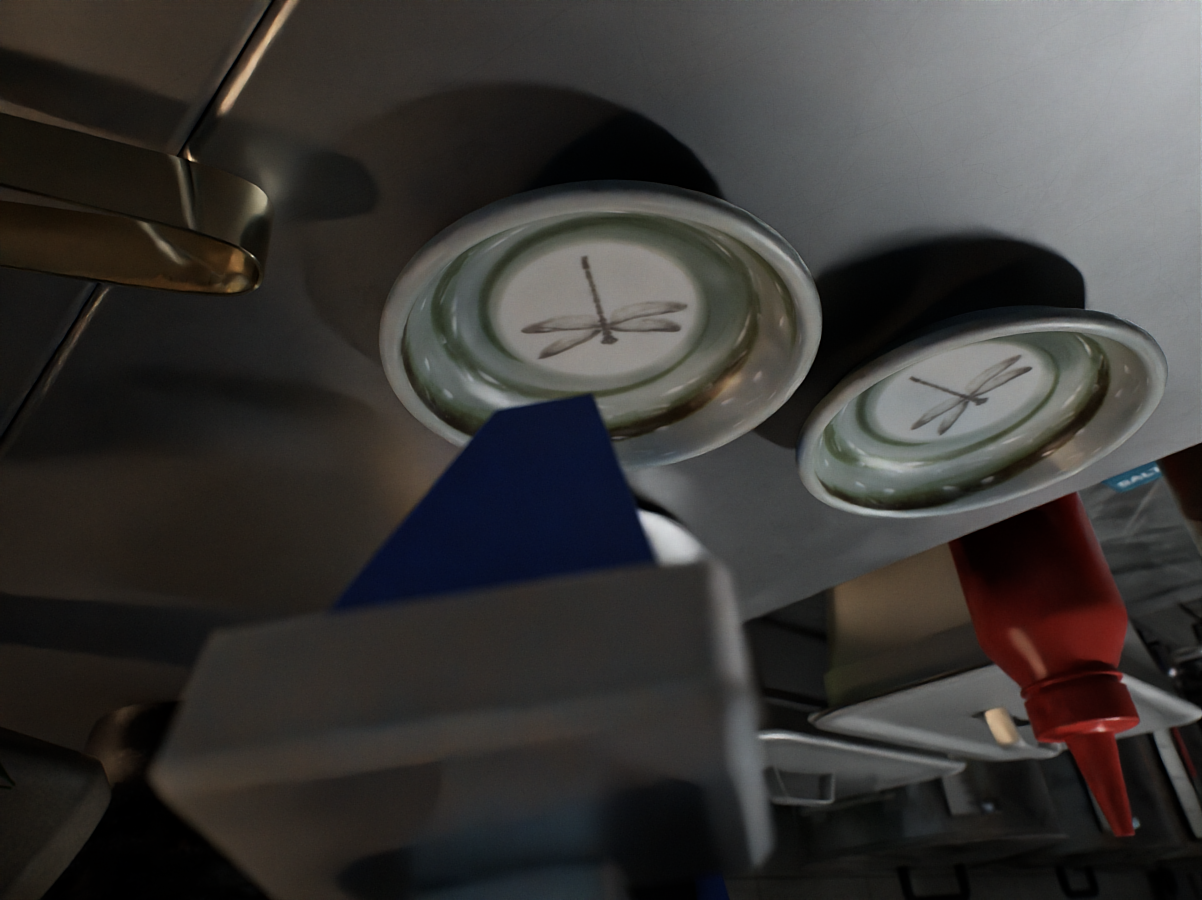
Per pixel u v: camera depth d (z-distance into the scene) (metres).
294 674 0.051
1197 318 0.226
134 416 0.223
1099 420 0.234
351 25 0.137
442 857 0.054
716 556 0.334
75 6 0.131
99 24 0.134
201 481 0.253
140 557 0.293
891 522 0.320
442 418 0.198
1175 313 0.223
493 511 0.074
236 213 0.155
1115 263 0.204
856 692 0.537
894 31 0.146
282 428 0.233
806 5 0.141
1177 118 0.168
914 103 0.159
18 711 0.426
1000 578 0.358
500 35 0.141
